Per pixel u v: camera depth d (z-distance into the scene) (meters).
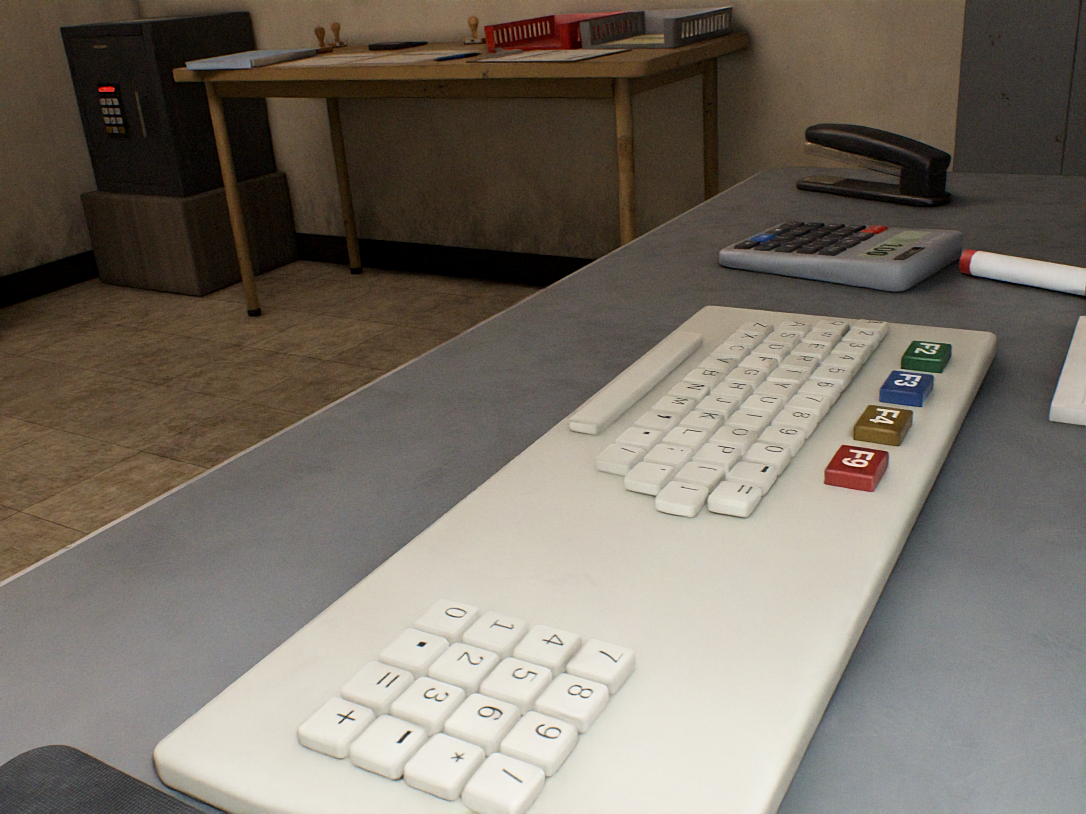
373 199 3.609
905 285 0.696
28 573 0.444
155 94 3.358
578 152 3.124
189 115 3.434
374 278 3.588
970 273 0.717
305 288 3.537
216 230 3.545
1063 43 2.142
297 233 3.854
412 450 0.528
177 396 2.698
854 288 0.714
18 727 0.351
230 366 2.878
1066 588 0.379
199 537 0.461
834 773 0.304
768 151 2.820
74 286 3.783
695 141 2.918
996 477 0.458
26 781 0.320
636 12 2.794
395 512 0.469
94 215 3.668
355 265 3.645
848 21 2.595
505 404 0.574
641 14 2.817
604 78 2.377
